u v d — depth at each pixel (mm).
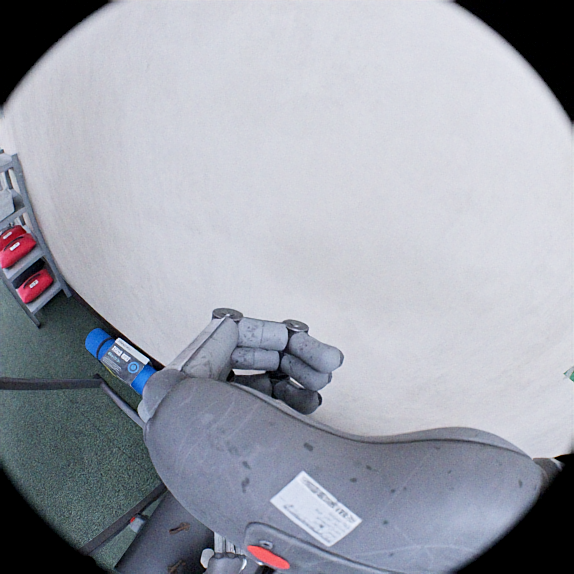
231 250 376
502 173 152
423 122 165
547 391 256
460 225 210
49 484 499
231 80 203
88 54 194
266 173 270
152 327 779
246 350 116
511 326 240
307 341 103
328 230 288
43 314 1109
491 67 92
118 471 729
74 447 708
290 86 191
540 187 133
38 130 378
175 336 723
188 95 229
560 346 202
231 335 93
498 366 289
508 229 181
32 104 312
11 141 509
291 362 114
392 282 295
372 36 126
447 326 295
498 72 91
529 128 107
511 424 360
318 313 387
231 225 344
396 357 378
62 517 412
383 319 339
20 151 513
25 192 678
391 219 245
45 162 463
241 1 127
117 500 623
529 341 234
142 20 150
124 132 298
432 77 131
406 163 199
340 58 154
